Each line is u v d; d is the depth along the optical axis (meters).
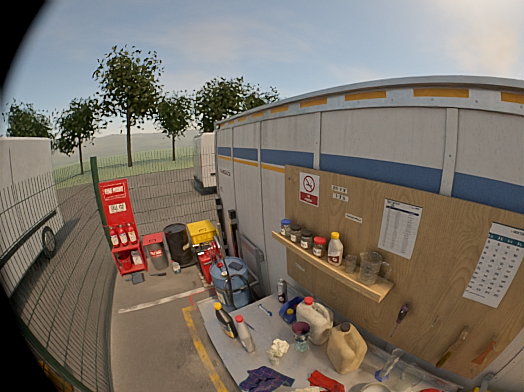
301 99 0.954
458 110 0.475
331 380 0.582
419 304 0.611
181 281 2.111
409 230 0.633
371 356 0.732
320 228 0.983
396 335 0.694
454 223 0.508
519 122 0.329
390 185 0.671
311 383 0.589
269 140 1.298
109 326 0.936
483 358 0.337
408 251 0.642
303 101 0.979
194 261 2.575
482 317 0.410
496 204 0.423
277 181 1.290
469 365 0.401
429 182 0.595
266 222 1.503
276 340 0.832
